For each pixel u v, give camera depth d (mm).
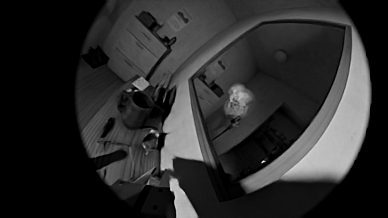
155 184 105
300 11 337
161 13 835
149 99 300
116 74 781
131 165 138
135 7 538
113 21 406
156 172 200
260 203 64
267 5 674
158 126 401
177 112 412
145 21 671
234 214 62
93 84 337
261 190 81
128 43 688
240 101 213
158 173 203
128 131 219
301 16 293
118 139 156
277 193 64
